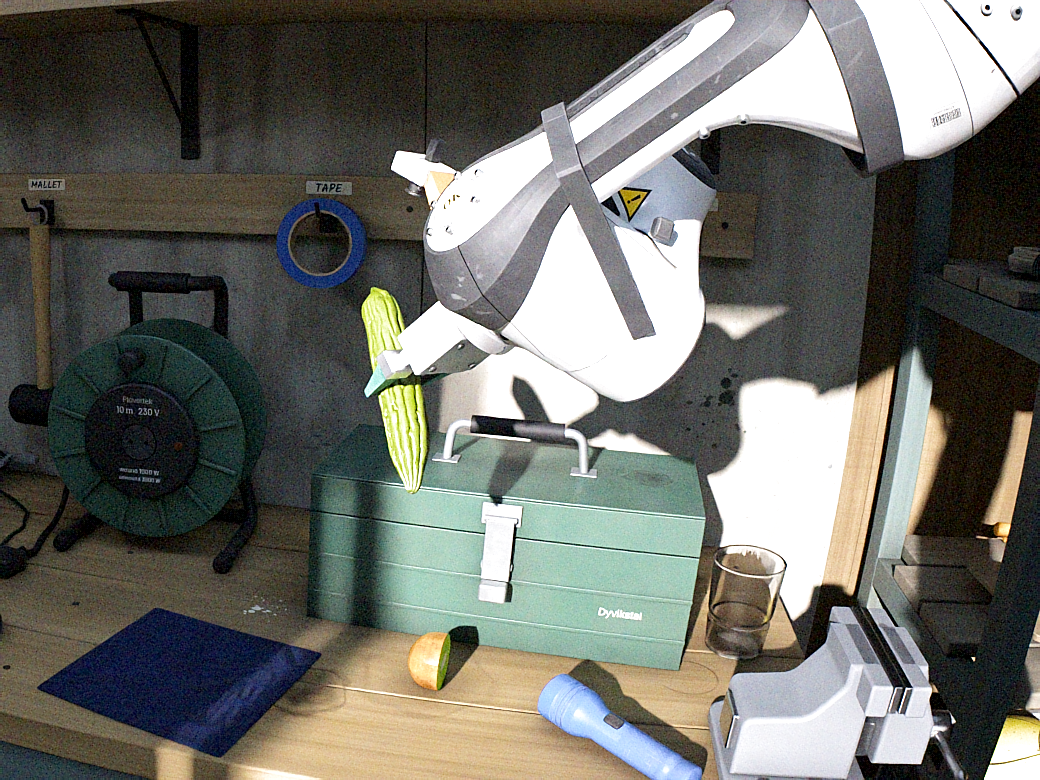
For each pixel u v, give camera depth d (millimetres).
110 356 1151
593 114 466
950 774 731
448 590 956
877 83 375
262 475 1360
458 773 742
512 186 489
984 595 880
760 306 1089
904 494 1027
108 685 888
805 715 652
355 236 1182
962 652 794
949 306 893
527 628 928
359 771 752
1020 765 815
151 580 1119
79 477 1195
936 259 968
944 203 953
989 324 787
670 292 511
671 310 510
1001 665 687
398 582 977
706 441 1141
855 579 1168
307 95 1237
